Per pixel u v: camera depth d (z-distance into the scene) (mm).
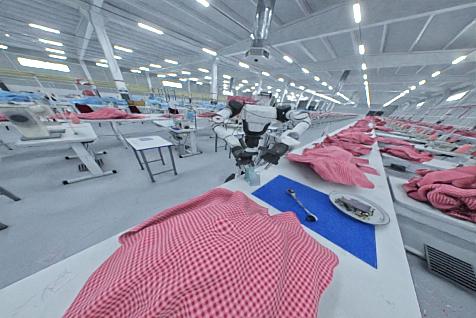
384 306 385
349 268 471
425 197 841
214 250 310
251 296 275
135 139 1742
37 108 1356
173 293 246
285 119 1072
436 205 789
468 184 786
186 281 258
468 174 863
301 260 372
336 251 524
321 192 886
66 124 1977
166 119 3064
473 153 1617
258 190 849
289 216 576
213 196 659
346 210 731
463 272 1001
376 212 719
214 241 338
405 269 483
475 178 779
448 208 767
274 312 275
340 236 585
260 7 4566
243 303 262
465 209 768
